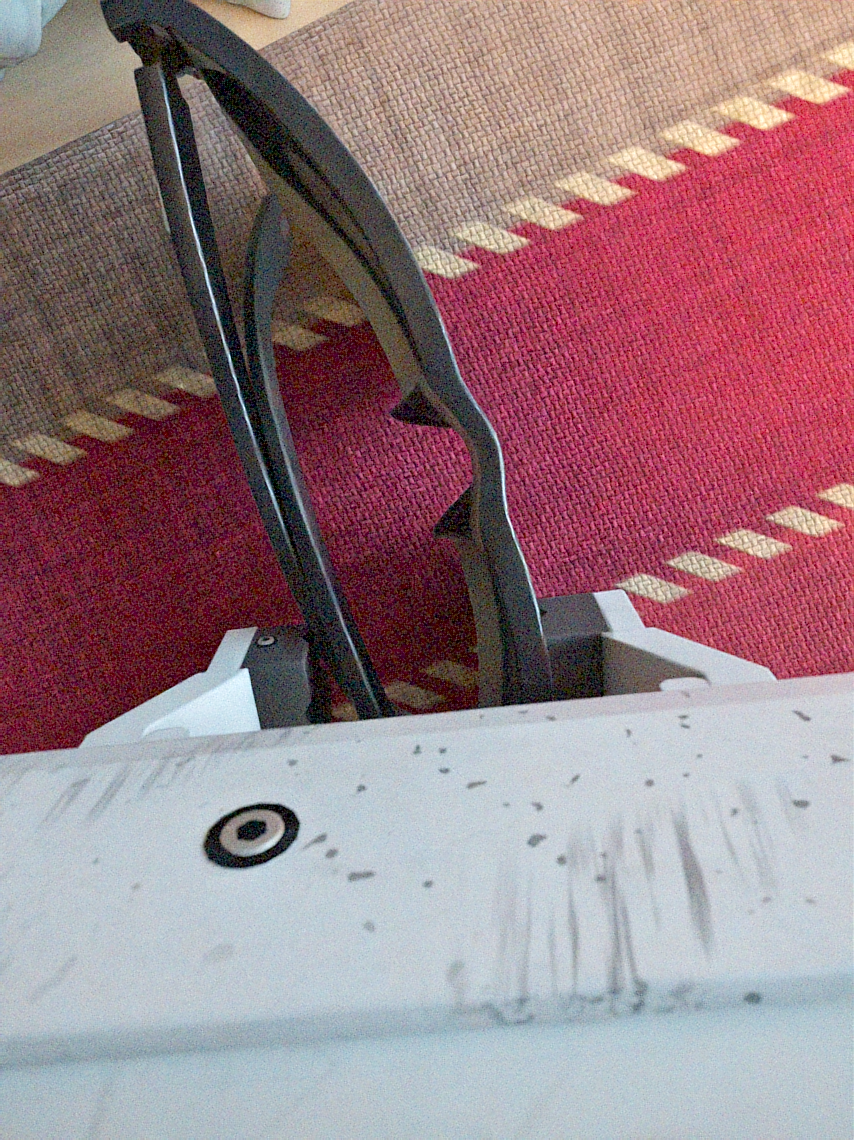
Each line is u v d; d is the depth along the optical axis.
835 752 0.074
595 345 0.154
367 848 0.070
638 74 0.147
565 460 0.157
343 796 0.077
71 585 0.162
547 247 0.152
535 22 0.147
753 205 0.150
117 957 0.062
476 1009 0.056
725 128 0.148
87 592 0.162
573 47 0.147
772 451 0.155
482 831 0.070
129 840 0.074
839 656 0.160
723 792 0.071
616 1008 0.055
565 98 0.148
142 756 0.087
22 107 0.153
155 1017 0.057
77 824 0.077
